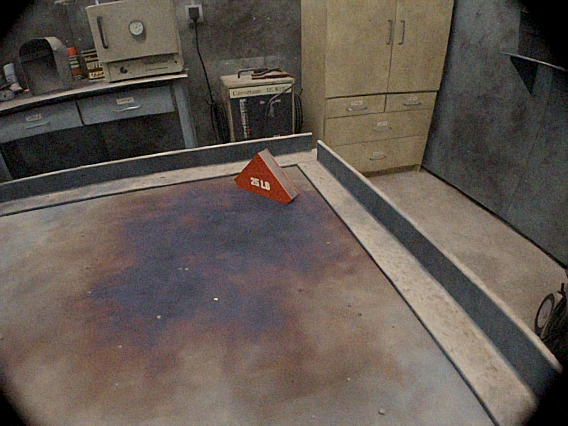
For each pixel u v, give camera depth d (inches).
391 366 7.16
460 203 75.28
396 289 9.23
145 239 12.14
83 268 10.74
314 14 64.84
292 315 8.67
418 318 8.26
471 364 6.77
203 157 17.15
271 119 70.31
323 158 16.58
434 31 66.10
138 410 6.44
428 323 7.93
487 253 58.54
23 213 14.53
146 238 12.20
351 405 6.43
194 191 15.51
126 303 9.26
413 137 82.50
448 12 64.01
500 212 66.52
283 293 9.40
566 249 50.72
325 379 7.01
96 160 79.47
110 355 7.67
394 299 8.97
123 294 9.60
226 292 9.54
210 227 12.66
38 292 9.69
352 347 7.70
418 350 7.46
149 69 52.15
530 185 57.38
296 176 16.48
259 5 68.97
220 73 75.95
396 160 85.55
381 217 11.72
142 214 13.81
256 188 14.80
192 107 78.93
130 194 15.60
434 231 65.88
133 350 7.82
